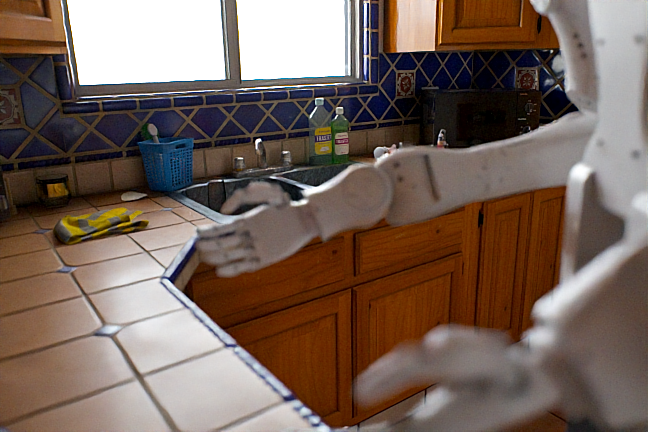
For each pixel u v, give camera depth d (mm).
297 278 1536
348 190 720
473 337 293
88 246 1250
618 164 553
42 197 1577
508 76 2551
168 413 643
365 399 296
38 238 1319
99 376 724
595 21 564
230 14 1964
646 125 496
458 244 1952
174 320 878
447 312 1998
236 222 752
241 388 690
